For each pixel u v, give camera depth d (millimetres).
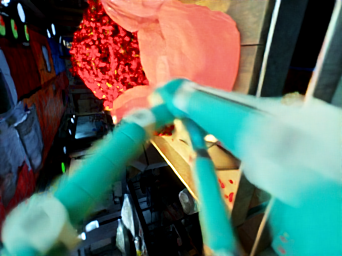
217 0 379
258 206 589
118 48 758
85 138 7908
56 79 7437
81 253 5407
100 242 5495
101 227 4187
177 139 930
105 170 57
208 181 86
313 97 283
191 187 698
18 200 2920
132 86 816
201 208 82
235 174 555
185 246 1990
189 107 59
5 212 2511
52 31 3477
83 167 56
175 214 2915
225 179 606
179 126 115
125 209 3018
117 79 816
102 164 58
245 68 334
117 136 67
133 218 2778
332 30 242
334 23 238
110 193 7827
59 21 6098
